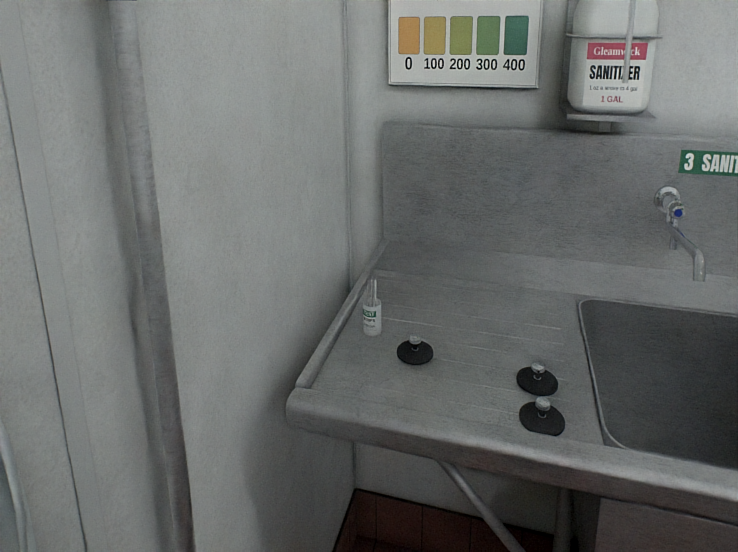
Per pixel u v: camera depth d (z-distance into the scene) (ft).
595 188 3.916
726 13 3.566
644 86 3.308
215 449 2.677
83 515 1.825
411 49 4.144
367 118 4.441
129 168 1.807
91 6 1.747
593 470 2.217
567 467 2.244
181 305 2.327
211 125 2.482
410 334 3.226
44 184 1.600
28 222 1.555
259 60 2.911
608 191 3.895
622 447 2.335
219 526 2.759
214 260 2.571
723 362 3.410
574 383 2.783
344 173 4.516
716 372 3.436
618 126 3.918
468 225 4.254
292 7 3.296
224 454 2.769
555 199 4.015
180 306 2.320
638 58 3.268
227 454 2.801
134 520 2.098
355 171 4.585
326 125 4.015
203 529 2.607
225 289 2.688
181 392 2.363
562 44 3.892
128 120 1.752
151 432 2.172
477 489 5.008
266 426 3.258
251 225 2.924
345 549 5.085
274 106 3.124
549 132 3.915
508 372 2.874
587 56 3.345
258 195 2.986
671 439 3.615
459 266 3.994
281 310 3.384
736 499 2.077
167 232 2.203
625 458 2.236
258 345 3.089
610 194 3.897
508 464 2.319
